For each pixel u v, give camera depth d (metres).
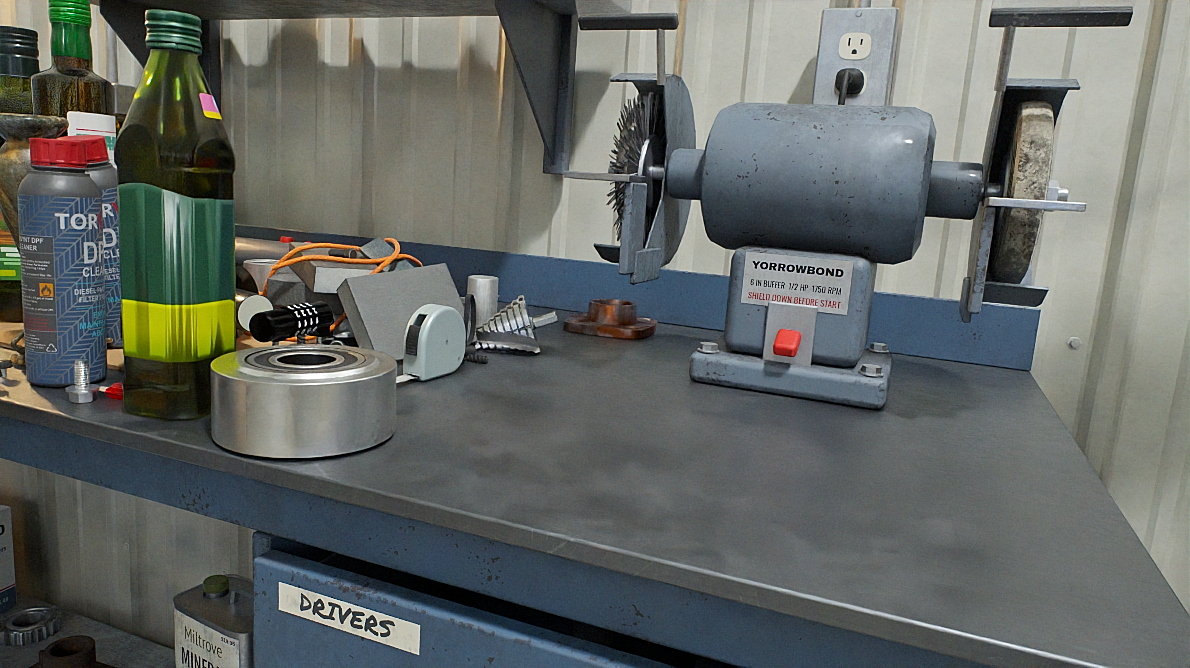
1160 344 0.873
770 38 0.982
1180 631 0.338
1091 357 0.896
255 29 1.274
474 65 1.138
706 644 0.401
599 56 1.067
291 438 0.458
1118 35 0.849
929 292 0.954
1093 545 0.421
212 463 0.472
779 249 0.700
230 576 1.238
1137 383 0.886
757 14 0.980
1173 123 0.836
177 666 1.170
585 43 1.072
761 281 0.699
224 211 0.525
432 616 0.441
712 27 1.006
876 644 0.369
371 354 0.527
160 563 1.534
